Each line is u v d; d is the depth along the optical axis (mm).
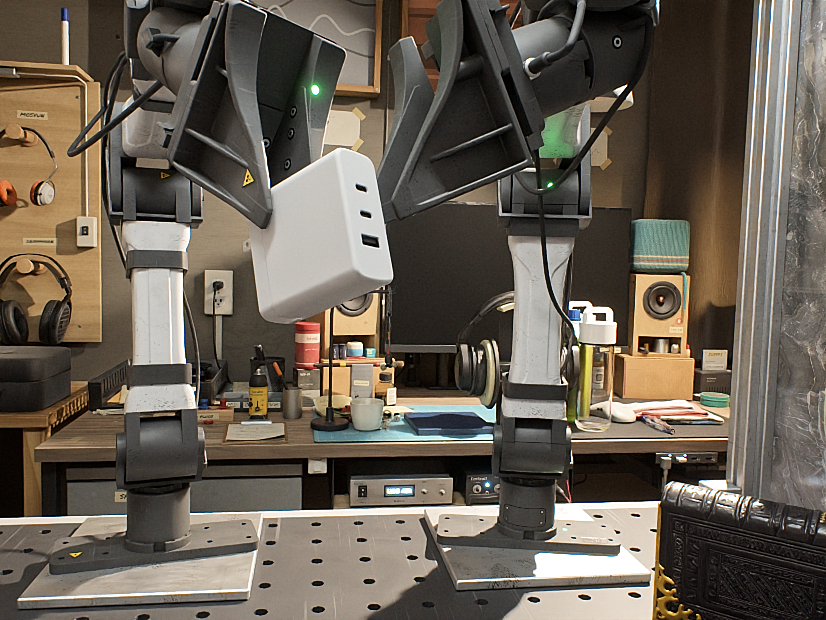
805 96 873
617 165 2021
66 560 690
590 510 930
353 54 1829
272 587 690
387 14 1892
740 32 2006
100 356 1848
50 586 656
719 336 2063
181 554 720
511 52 398
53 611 633
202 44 404
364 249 351
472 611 653
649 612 660
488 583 695
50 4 1767
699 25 1948
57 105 1757
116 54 1799
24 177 1758
